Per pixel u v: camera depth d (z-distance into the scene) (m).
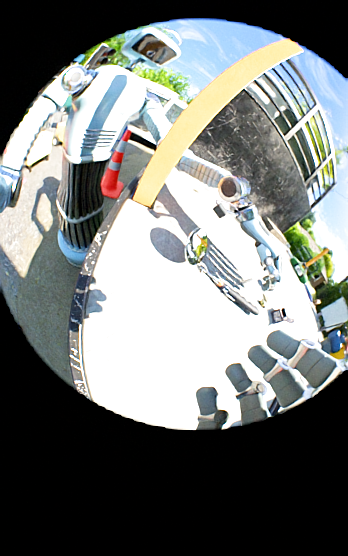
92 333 0.063
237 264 0.366
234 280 0.302
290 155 0.909
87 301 0.086
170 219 0.301
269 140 0.813
